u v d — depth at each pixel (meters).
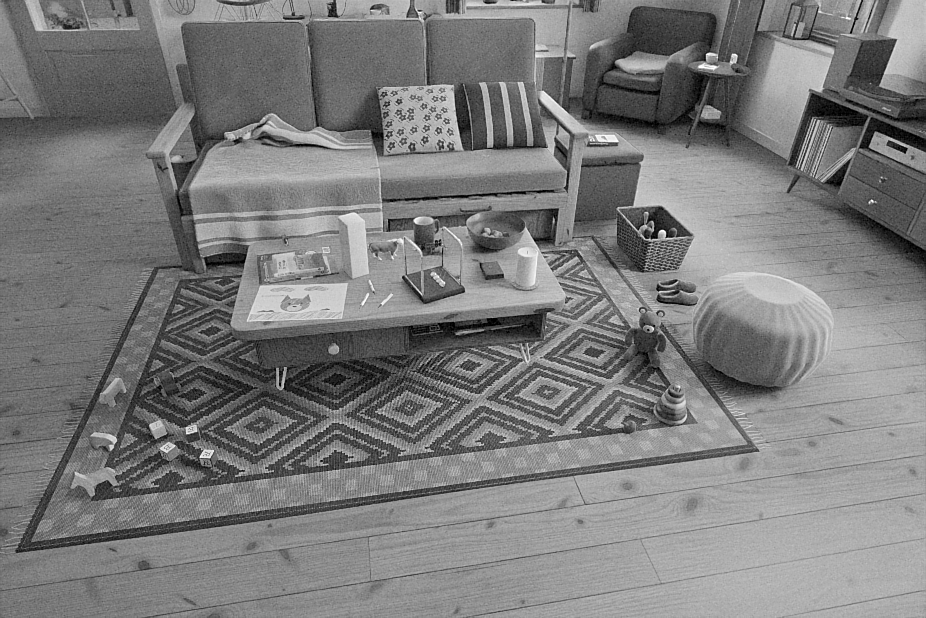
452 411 2.158
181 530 1.740
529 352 2.448
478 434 2.067
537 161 3.080
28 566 1.643
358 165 2.974
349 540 1.724
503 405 2.188
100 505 1.804
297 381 2.280
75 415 2.122
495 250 2.291
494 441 2.041
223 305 2.698
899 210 3.045
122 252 3.096
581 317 2.661
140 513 1.783
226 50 3.045
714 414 2.165
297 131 3.214
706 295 2.328
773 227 3.448
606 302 2.764
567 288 2.860
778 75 4.405
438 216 3.032
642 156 3.307
